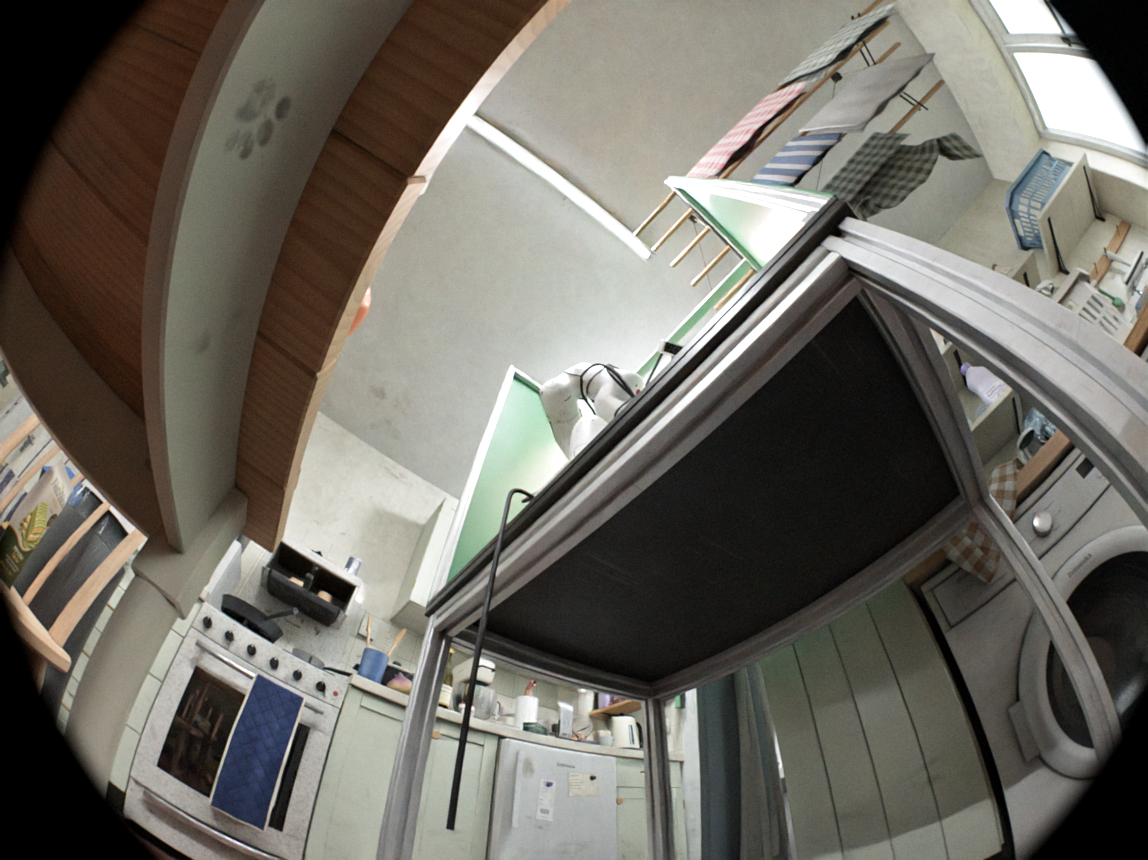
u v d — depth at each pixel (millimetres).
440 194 1635
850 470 463
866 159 1034
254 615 944
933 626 636
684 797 1453
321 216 170
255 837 438
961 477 423
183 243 96
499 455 1139
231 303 157
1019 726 291
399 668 1342
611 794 1233
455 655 1914
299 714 779
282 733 704
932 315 203
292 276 187
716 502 489
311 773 709
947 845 247
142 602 162
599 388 907
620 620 653
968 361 1167
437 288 1899
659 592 602
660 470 405
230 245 129
